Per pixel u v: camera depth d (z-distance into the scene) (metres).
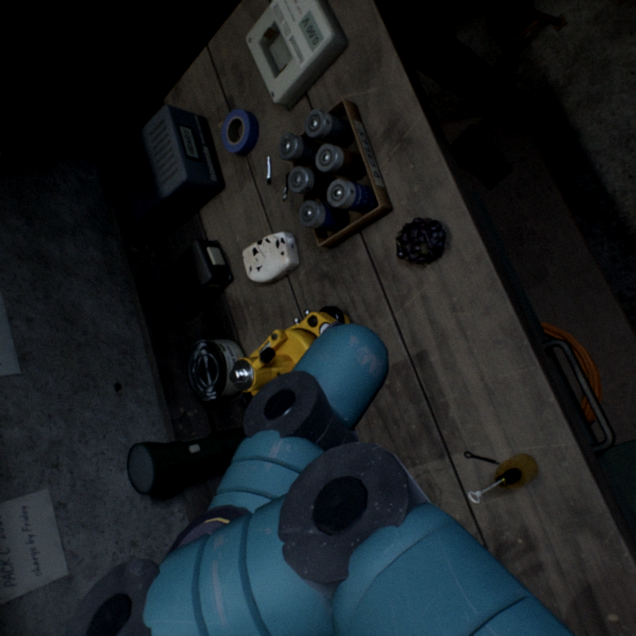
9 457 0.687
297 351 0.647
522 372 0.559
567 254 1.108
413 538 0.092
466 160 1.201
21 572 0.645
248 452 0.180
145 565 0.120
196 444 0.737
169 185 0.822
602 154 1.243
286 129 0.771
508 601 0.080
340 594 0.093
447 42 0.973
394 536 0.093
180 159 0.806
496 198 1.201
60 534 0.690
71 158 0.950
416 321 0.638
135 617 0.111
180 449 0.720
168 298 0.936
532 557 0.556
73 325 0.819
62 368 0.780
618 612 0.508
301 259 0.755
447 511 0.616
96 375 0.811
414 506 0.098
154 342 0.878
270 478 0.169
